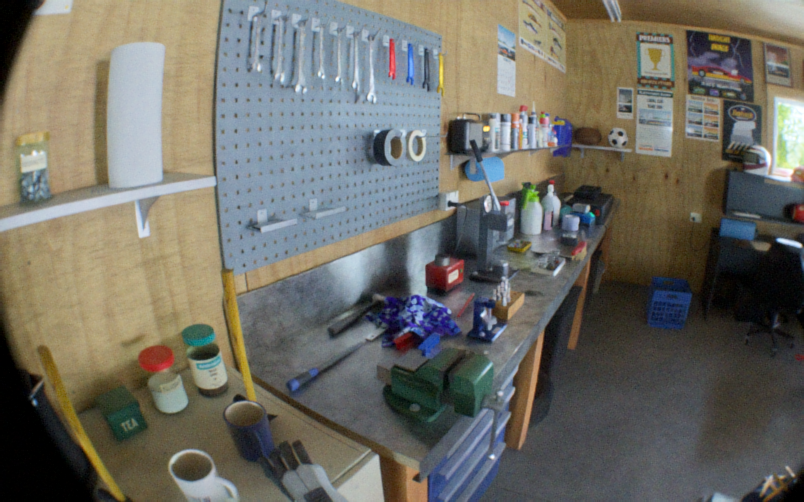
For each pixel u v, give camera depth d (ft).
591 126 12.393
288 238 3.656
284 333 3.679
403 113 5.002
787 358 6.689
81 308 1.915
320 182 3.943
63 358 1.717
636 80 11.363
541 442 5.777
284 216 3.587
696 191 10.983
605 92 11.951
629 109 11.661
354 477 1.947
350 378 3.203
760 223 9.923
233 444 2.014
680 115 10.851
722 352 7.721
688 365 7.479
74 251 1.876
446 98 5.991
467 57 6.416
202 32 2.574
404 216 5.305
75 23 1.578
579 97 12.408
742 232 9.370
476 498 4.273
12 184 1.369
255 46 2.892
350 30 3.952
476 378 2.586
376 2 4.316
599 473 4.871
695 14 8.784
